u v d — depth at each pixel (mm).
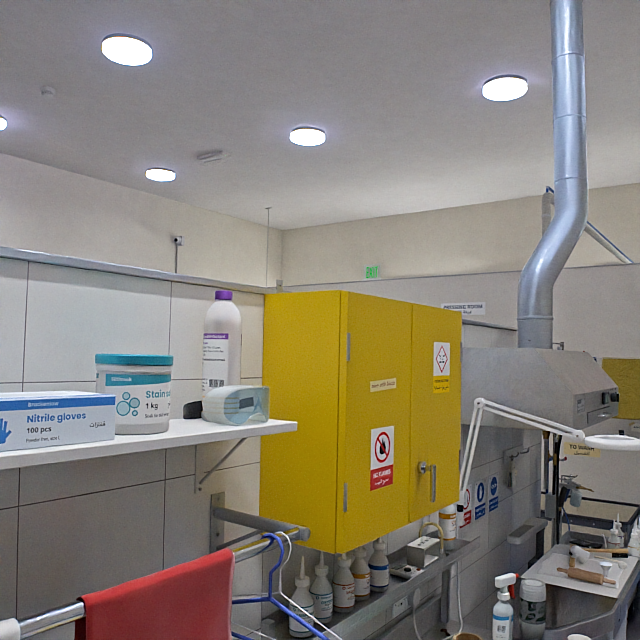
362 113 4734
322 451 1301
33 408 793
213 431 1028
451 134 5131
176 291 1215
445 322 1689
